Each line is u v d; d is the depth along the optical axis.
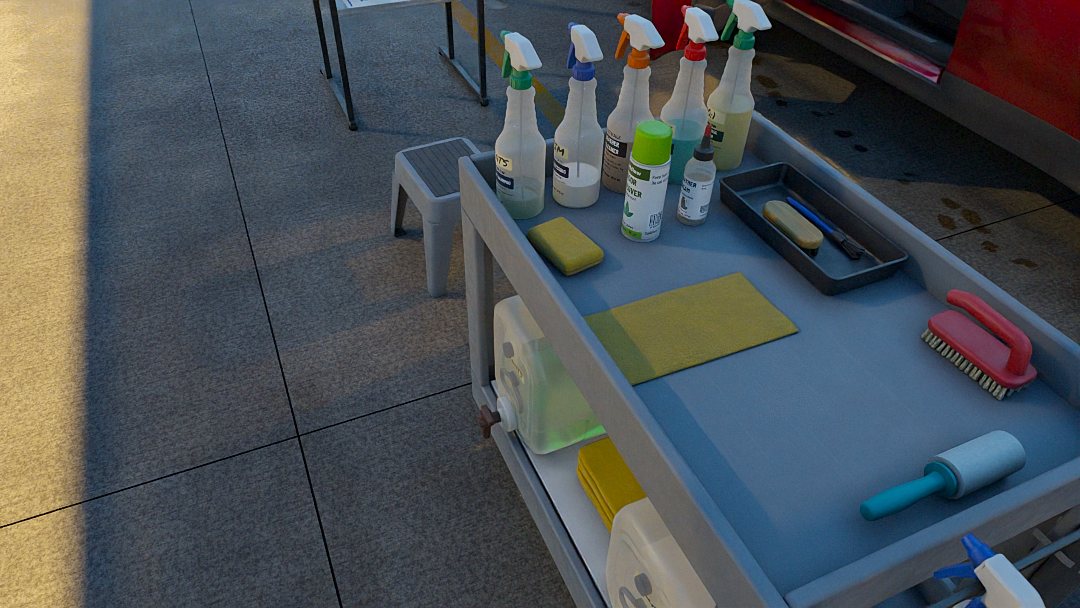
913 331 1.107
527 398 1.423
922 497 0.855
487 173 1.348
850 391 1.014
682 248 1.249
